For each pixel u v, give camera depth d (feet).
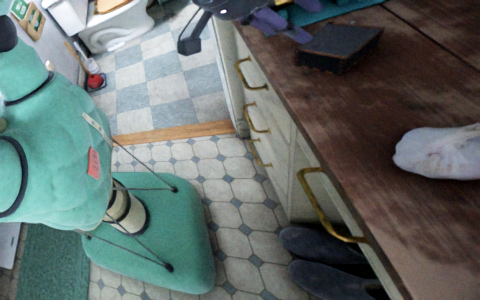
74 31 6.002
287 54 1.250
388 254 0.730
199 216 2.838
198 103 4.058
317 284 2.149
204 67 4.390
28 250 4.527
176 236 2.732
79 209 1.435
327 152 0.943
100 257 3.148
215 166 3.351
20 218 1.352
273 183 2.747
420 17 0.996
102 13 5.685
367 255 1.021
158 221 2.940
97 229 3.381
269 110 1.801
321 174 1.214
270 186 2.856
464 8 0.928
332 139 0.955
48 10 5.694
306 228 2.411
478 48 0.848
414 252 0.704
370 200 0.809
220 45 2.241
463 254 0.656
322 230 2.410
